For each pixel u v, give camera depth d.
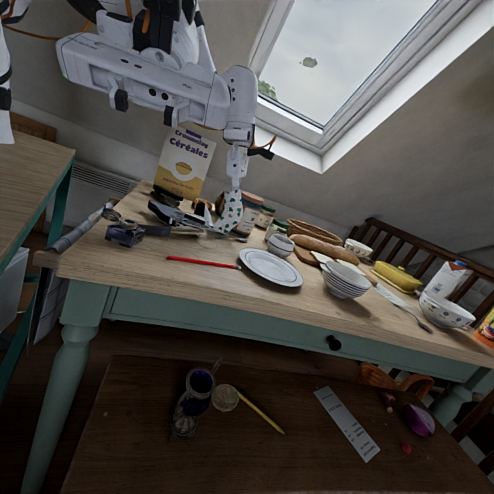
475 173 1.534
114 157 1.658
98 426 0.499
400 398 0.916
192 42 0.427
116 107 0.294
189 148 0.999
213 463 0.515
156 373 0.628
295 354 1.589
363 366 1.409
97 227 0.557
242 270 0.635
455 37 1.069
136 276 0.463
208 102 0.334
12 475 0.740
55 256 0.545
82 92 1.360
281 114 1.491
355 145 1.425
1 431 0.809
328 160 1.623
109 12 0.359
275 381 0.747
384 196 1.789
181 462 0.497
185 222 0.696
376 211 1.958
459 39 1.049
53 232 1.052
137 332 1.278
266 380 0.737
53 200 1.629
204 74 0.364
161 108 0.339
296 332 0.656
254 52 1.221
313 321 0.598
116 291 0.513
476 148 1.384
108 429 0.500
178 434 0.516
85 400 0.946
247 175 1.746
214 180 1.832
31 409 0.876
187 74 0.359
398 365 0.789
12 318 1.033
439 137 1.341
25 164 0.653
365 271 1.132
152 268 0.488
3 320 0.971
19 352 0.818
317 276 0.819
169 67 0.353
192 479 0.482
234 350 1.412
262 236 1.006
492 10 0.968
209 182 1.831
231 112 0.679
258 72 1.313
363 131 1.393
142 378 0.605
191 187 1.064
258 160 1.604
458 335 0.832
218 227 0.799
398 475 0.657
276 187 1.826
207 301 0.517
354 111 1.432
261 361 1.419
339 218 2.102
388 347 0.745
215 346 1.384
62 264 0.429
